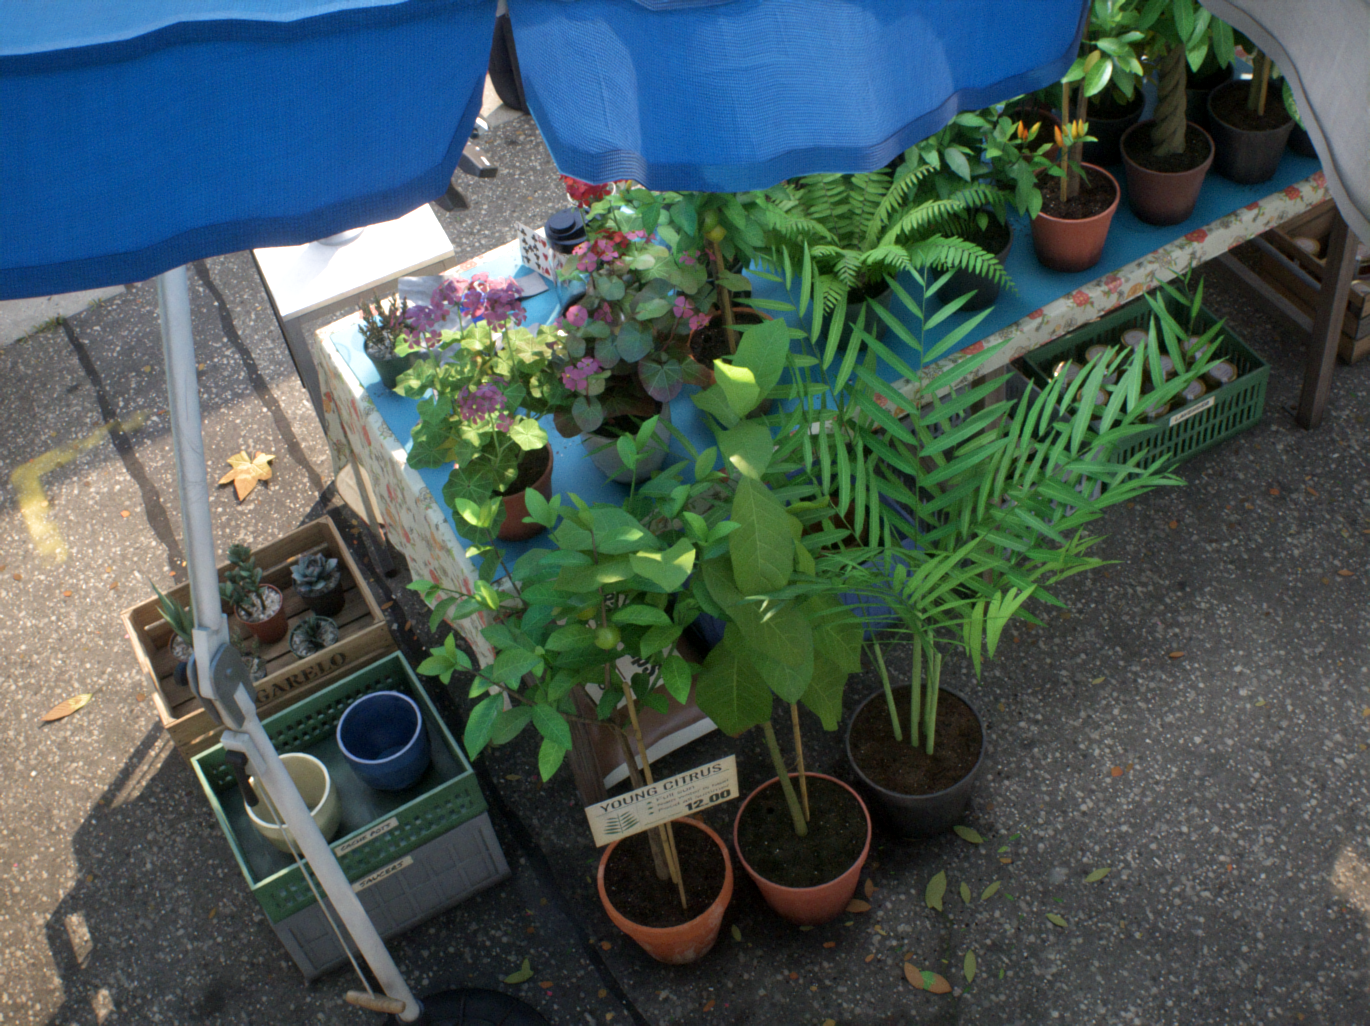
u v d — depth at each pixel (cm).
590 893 299.4
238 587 304.9
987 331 271.3
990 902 288.1
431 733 298.2
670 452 241.1
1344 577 321.8
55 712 340.2
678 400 270.0
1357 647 311.1
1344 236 308.0
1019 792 301.3
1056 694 313.6
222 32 86.4
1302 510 333.7
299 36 86.6
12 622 358.3
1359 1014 265.4
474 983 290.7
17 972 302.4
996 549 251.3
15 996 299.1
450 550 256.5
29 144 88.0
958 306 247.7
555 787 314.7
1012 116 289.0
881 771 285.0
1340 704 303.7
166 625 314.6
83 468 386.2
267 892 270.8
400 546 295.5
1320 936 275.3
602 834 234.7
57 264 89.3
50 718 339.2
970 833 296.8
